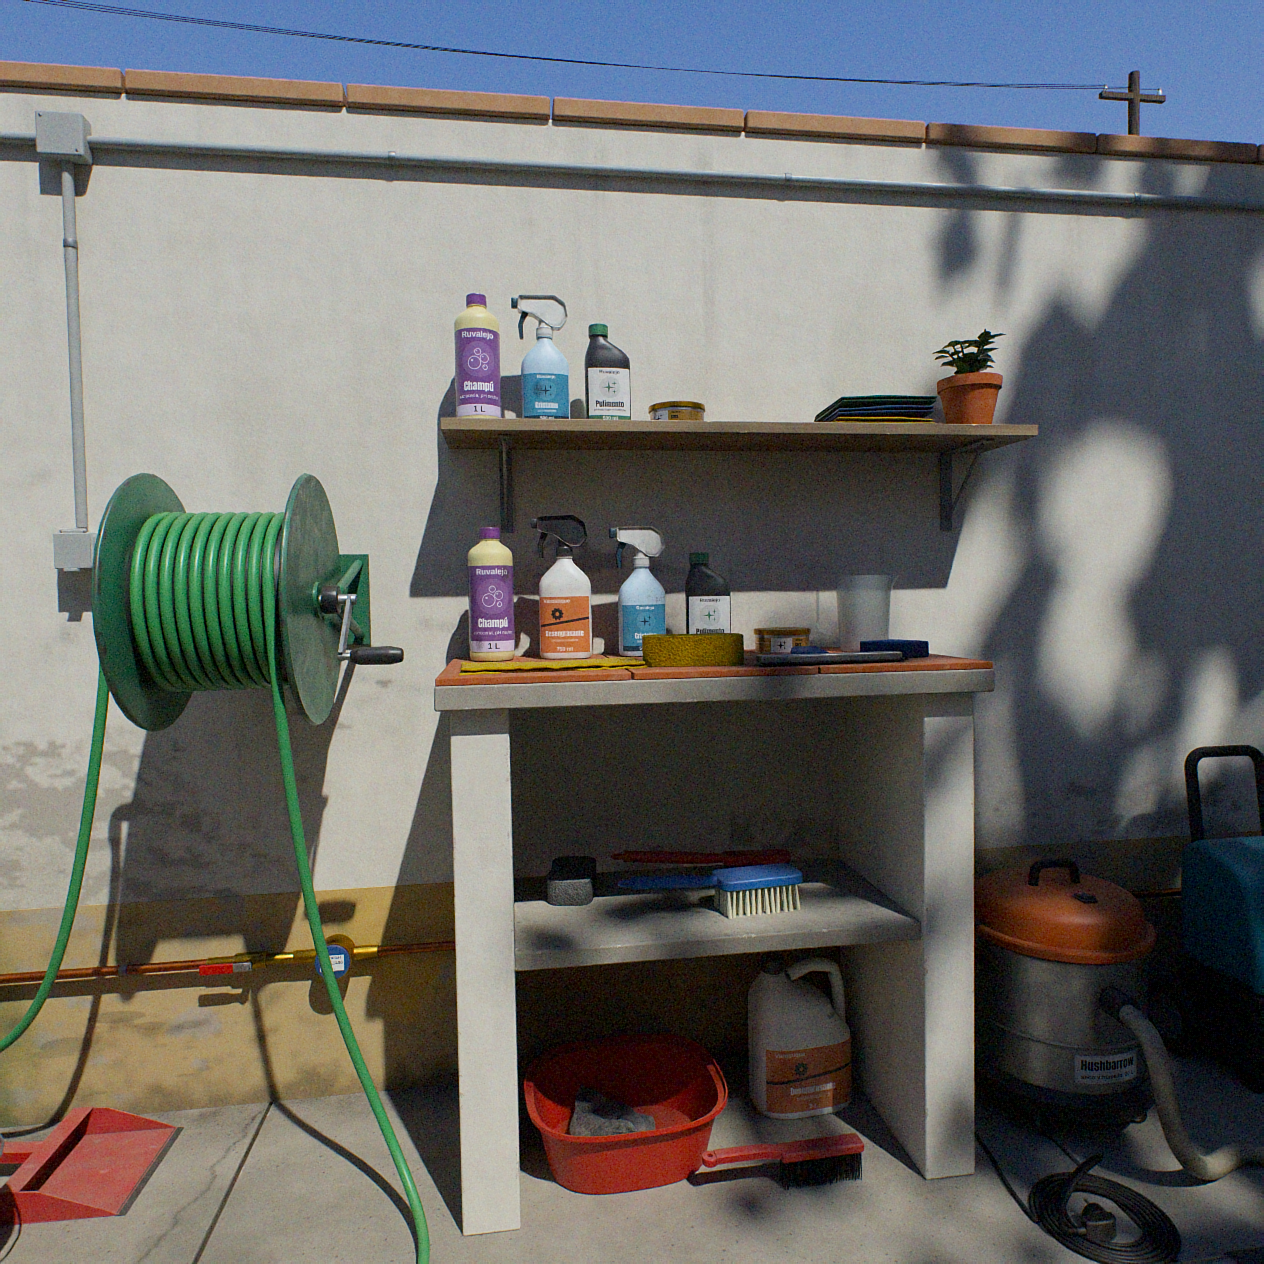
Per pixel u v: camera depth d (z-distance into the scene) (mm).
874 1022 1624
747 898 1465
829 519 1815
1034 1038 1527
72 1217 1373
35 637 1601
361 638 1674
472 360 1565
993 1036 1592
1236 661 1966
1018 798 1900
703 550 1778
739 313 1772
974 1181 1427
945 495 1843
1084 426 1892
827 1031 1611
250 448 1644
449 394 1694
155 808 1641
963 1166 1439
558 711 1746
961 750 1413
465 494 1705
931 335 1834
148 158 1601
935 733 1406
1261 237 1939
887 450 1802
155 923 1647
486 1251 1293
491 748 1303
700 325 1761
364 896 1702
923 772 1408
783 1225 1335
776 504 1797
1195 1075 1725
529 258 1707
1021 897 1581
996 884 1651
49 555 1599
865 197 1802
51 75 1561
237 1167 1497
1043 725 1902
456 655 1713
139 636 1246
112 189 1593
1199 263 1919
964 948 1426
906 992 1486
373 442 1676
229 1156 1525
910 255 1821
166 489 1411
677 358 1757
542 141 1703
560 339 1721
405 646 1698
